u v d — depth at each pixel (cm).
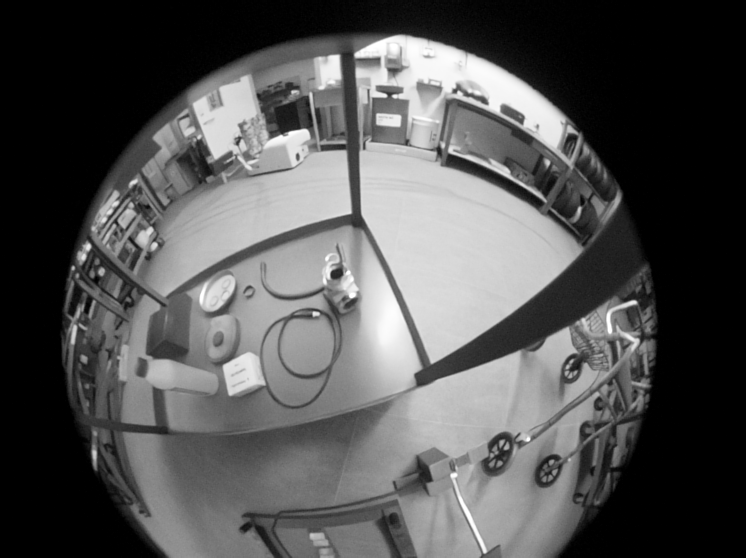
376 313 44.1
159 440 50.1
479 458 37.9
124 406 52.9
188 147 80.7
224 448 53.4
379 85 54.1
